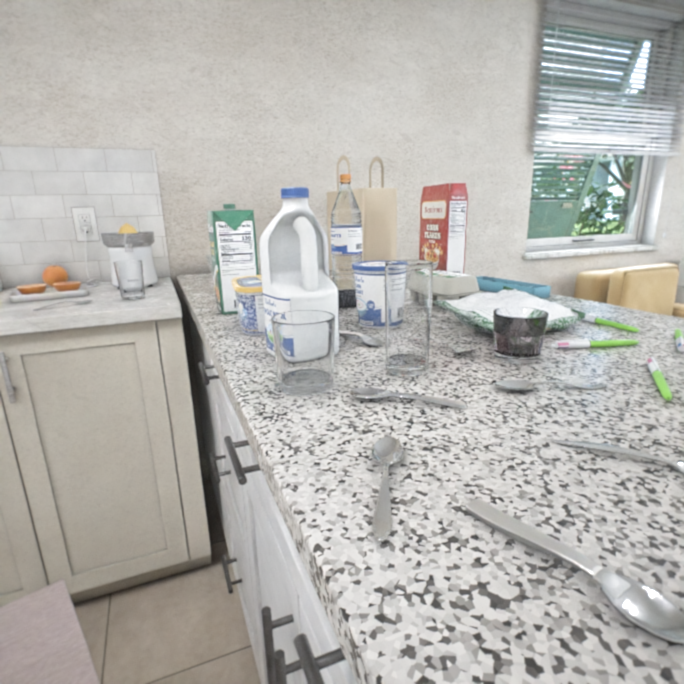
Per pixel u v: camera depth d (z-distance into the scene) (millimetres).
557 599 257
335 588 269
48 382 1148
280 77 1724
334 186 1909
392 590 266
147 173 1632
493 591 264
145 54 1545
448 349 726
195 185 1706
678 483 361
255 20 1644
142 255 1465
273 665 558
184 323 1816
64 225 1576
